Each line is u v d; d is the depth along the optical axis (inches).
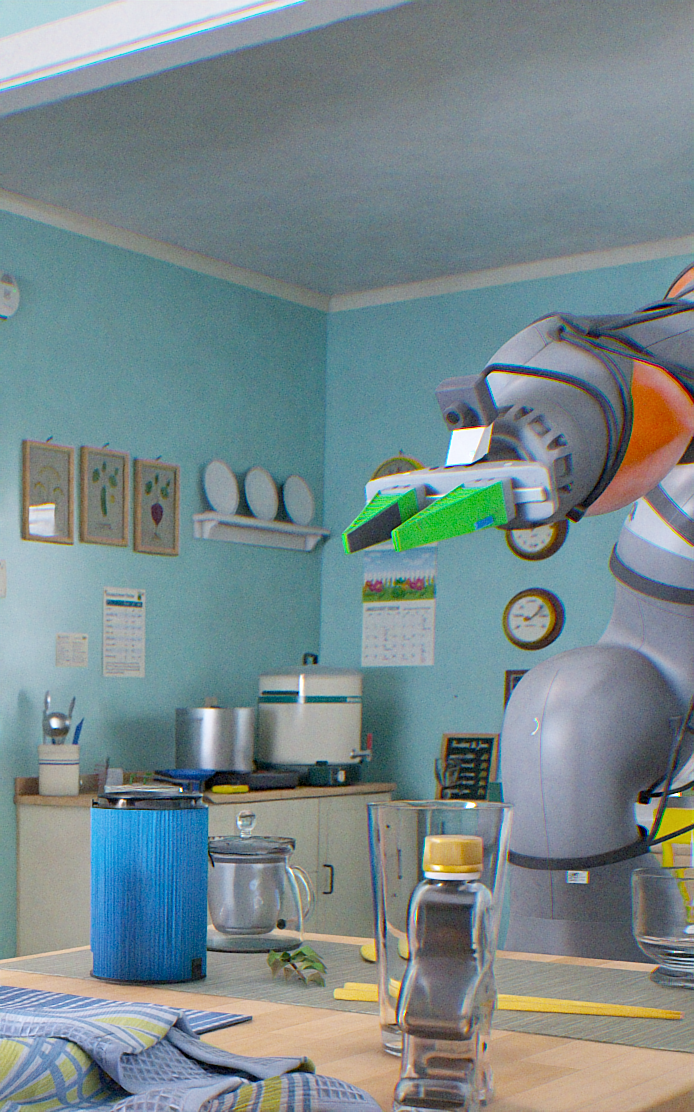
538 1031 46.73
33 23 122.31
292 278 236.66
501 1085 40.33
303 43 153.00
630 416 53.24
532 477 50.00
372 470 247.27
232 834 209.87
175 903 54.49
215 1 112.30
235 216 206.77
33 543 206.23
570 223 210.07
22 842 207.92
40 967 58.49
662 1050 44.41
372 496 54.08
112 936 54.96
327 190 196.46
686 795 206.47
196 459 228.84
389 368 244.01
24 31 122.87
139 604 222.33
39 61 121.55
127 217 207.09
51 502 207.51
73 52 119.67
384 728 250.27
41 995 52.22
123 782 222.06
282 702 228.78
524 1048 44.71
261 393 238.62
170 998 52.53
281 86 163.57
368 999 51.45
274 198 199.50
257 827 213.79
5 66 123.46
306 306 244.62
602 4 144.65
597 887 71.21
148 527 221.95
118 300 214.03
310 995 52.67
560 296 227.71
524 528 54.07
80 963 59.39
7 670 204.77
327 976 56.39
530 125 174.68
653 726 70.29
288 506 244.56
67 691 213.30
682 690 71.14
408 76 161.05
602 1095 39.27
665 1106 39.35
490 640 238.72
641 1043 45.03
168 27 114.70
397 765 249.57
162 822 54.04
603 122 173.83
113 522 216.59
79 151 182.52
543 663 72.62
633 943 71.43
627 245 220.13
